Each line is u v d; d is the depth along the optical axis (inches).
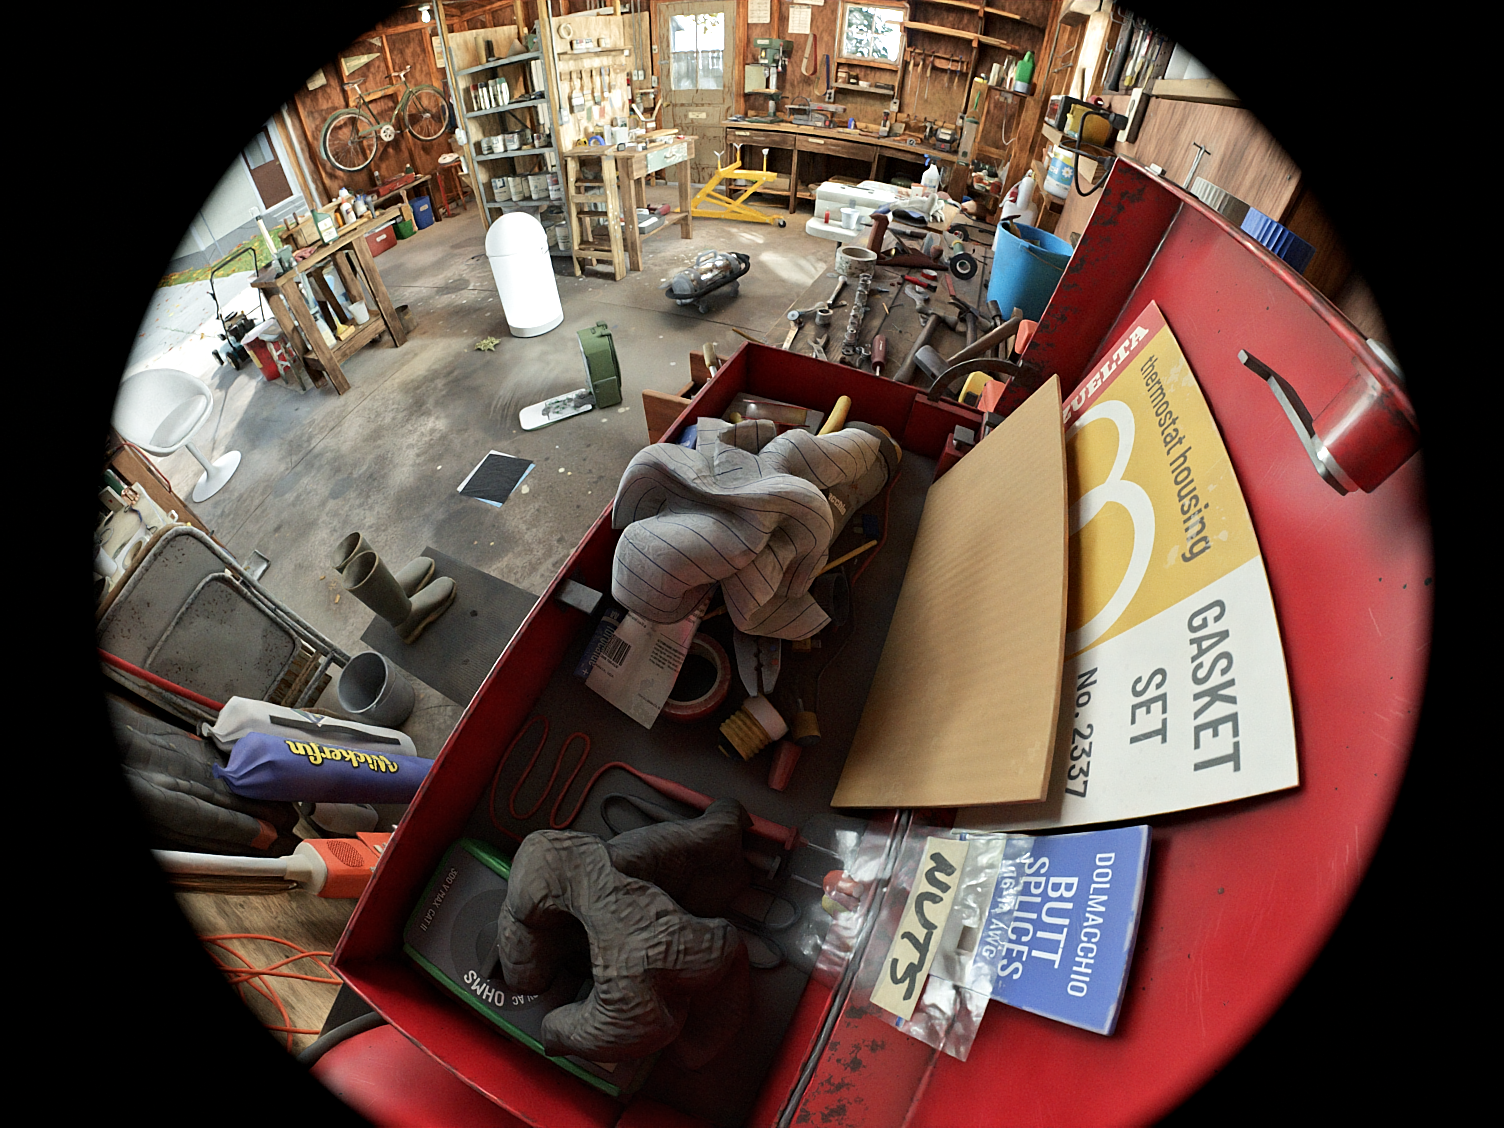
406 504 71.82
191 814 16.99
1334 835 2.12
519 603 62.52
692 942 6.56
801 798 10.26
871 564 13.77
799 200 154.04
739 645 10.09
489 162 108.00
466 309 110.98
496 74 88.34
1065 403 11.04
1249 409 4.80
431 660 57.02
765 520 8.85
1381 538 2.45
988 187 94.27
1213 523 4.96
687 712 10.52
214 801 20.04
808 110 124.94
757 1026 7.51
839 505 12.77
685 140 104.32
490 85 82.45
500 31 81.21
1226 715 3.76
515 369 93.05
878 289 39.42
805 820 9.99
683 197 123.78
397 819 45.52
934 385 14.27
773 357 16.11
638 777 10.34
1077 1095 2.96
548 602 10.30
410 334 105.06
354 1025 6.93
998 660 7.66
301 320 72.44
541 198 110.27
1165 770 4.25
